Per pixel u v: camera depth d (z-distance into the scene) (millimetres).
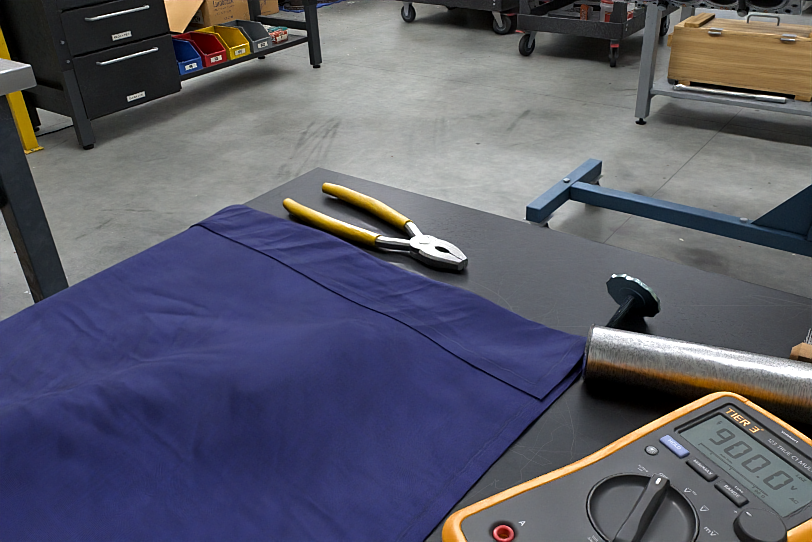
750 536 278
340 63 4426
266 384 396
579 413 401
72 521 351
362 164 3007
